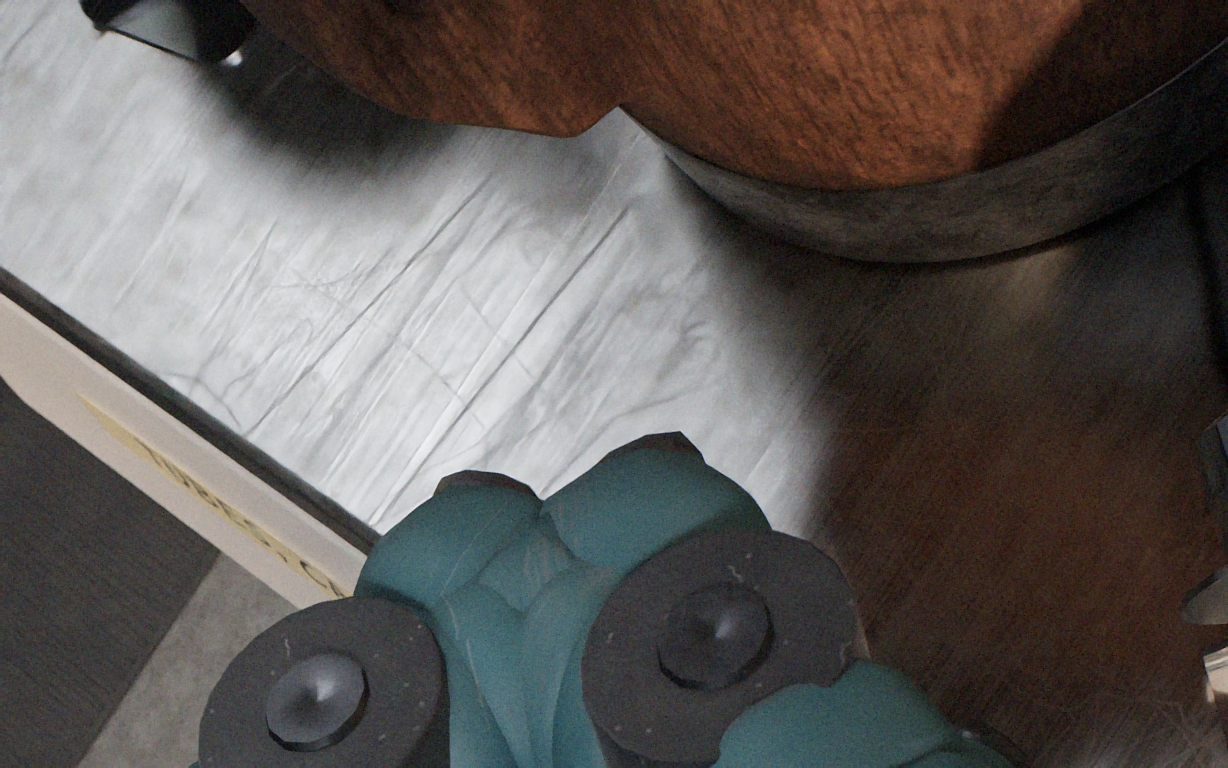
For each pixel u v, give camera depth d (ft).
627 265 1.244
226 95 1.417
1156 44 1.019
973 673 1.082
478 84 1.016
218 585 5.388
